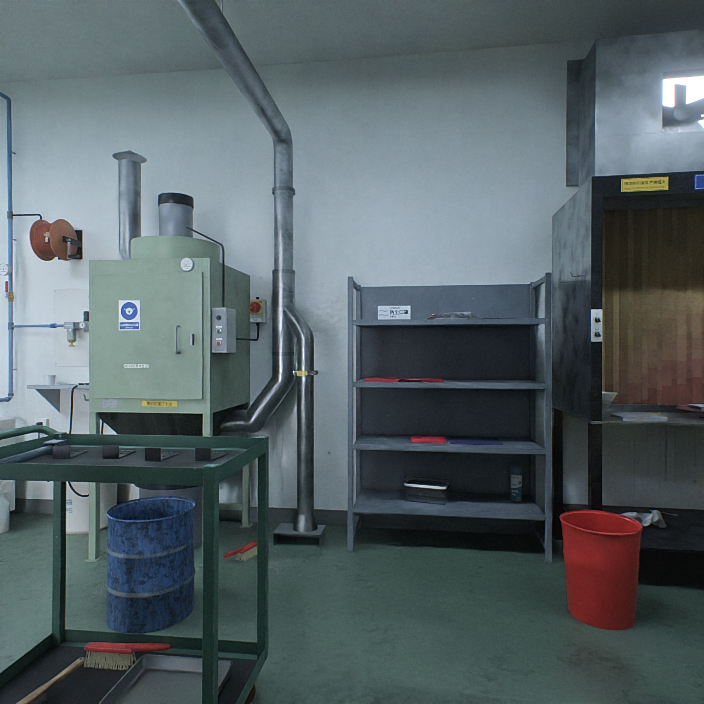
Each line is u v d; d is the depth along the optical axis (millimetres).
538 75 3227
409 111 3332
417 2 2841
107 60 3414
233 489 3490
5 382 3711
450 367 3278
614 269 2880
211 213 3508
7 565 2797
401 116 3339
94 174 3620
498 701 1712
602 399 2699
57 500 1805
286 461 3442
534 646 2025
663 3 2871
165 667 1659
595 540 2142
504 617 2240
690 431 3114
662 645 2043
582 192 2610
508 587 2521
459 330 3270
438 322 2885
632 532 2128
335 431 3398
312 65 3415
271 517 3450
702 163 2818
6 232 3708
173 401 2784
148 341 2786
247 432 3180
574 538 2207
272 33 3114
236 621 2205
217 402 2862
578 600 2212
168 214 3025
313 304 3416
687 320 2832
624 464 3163
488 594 2448
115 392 2811
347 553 2933
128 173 3224
